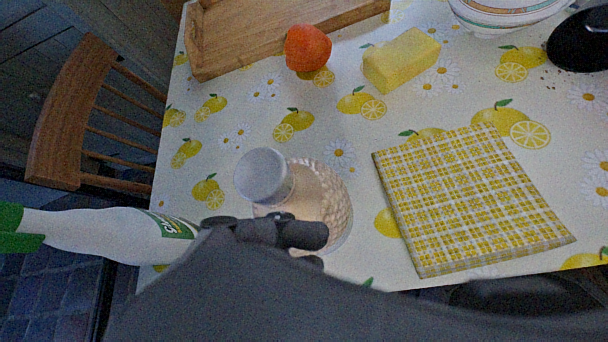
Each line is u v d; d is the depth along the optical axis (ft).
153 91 2.182
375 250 0.912
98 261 4.392
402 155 1.000
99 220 0.723
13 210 0.557
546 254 0.756
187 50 1.587
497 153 0.897
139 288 1.144
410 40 1.110
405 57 1.079
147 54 2.962
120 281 4.061
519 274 0.761
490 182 0.865
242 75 1.565
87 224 0.692
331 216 0.606
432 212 0.882
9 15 2.072
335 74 1.333
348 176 1.066
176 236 0.911
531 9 0.898
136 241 0.773
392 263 0.877
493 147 0.909
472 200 0.859
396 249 0.892
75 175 1.385
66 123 1.490
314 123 1.238
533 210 0.788
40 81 2.767
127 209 0.891
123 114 3.517
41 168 1.225
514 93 0.997
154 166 4.970
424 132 1.044
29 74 2.658
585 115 0.883
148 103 3.378
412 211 0.894
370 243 0.927
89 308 4.031
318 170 0.649
